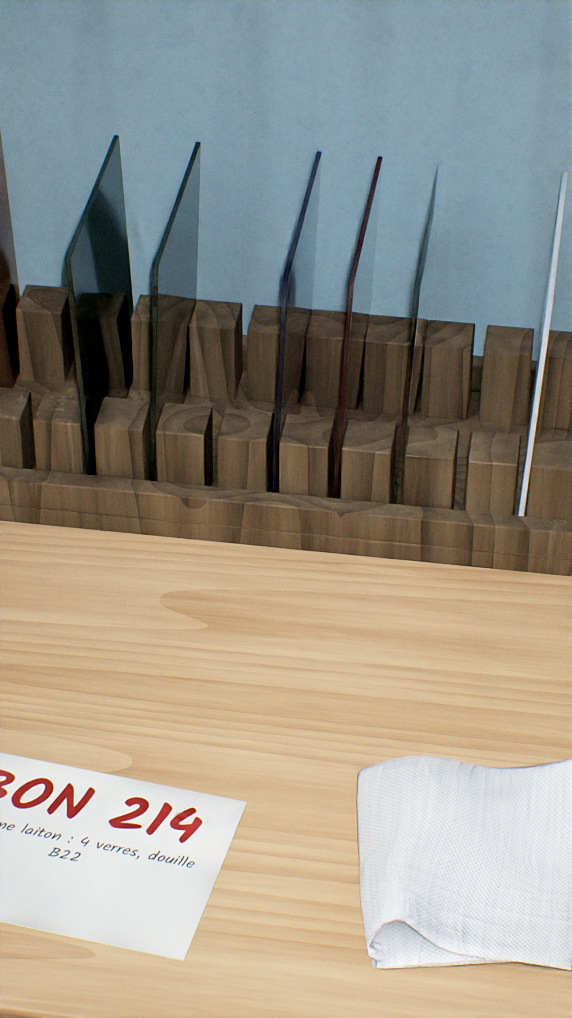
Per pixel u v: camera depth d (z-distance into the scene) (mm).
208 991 1127
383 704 1277
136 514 1375
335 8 1369
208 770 1238
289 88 1404
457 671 1297
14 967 1137
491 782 1211
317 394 1453
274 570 1360
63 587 1348
